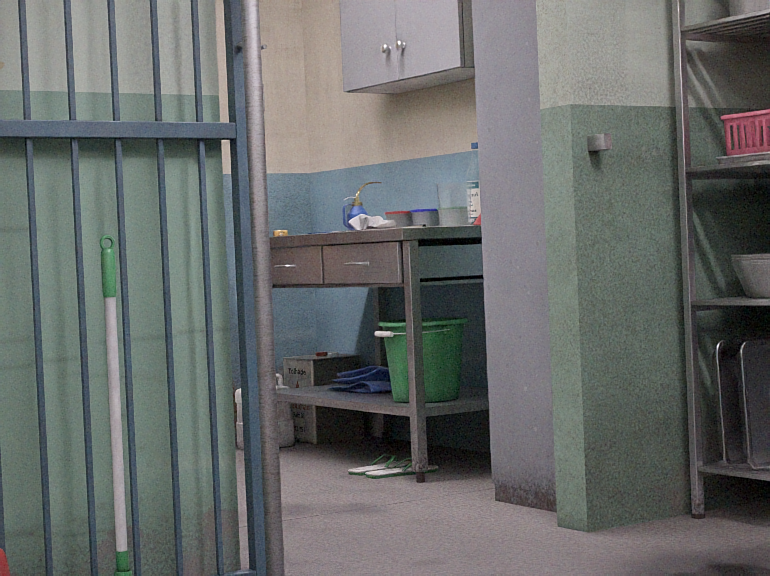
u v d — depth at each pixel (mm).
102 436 3091
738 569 3316
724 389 3925
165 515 3168
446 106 5518
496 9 4239
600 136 3781
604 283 3854
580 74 3814
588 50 3829
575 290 3811
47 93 3031
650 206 3944
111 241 2917
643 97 3933
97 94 3090
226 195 6160
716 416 3903
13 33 2992
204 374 3221
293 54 6340
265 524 3017
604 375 3852
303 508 4374
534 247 4148
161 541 3163
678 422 3995
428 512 4215
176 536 3128
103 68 3098
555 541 3721
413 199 5728
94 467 3081
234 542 3258
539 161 4112
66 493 3047
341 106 6134
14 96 2992
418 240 5126
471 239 5428
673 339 3987
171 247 3180
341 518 4179
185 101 3200
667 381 3974
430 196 5632
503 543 3724
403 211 5528
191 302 3205
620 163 3887
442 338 4892
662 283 3966
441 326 4885
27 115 2954
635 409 3910
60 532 3040
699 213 4043
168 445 3173
